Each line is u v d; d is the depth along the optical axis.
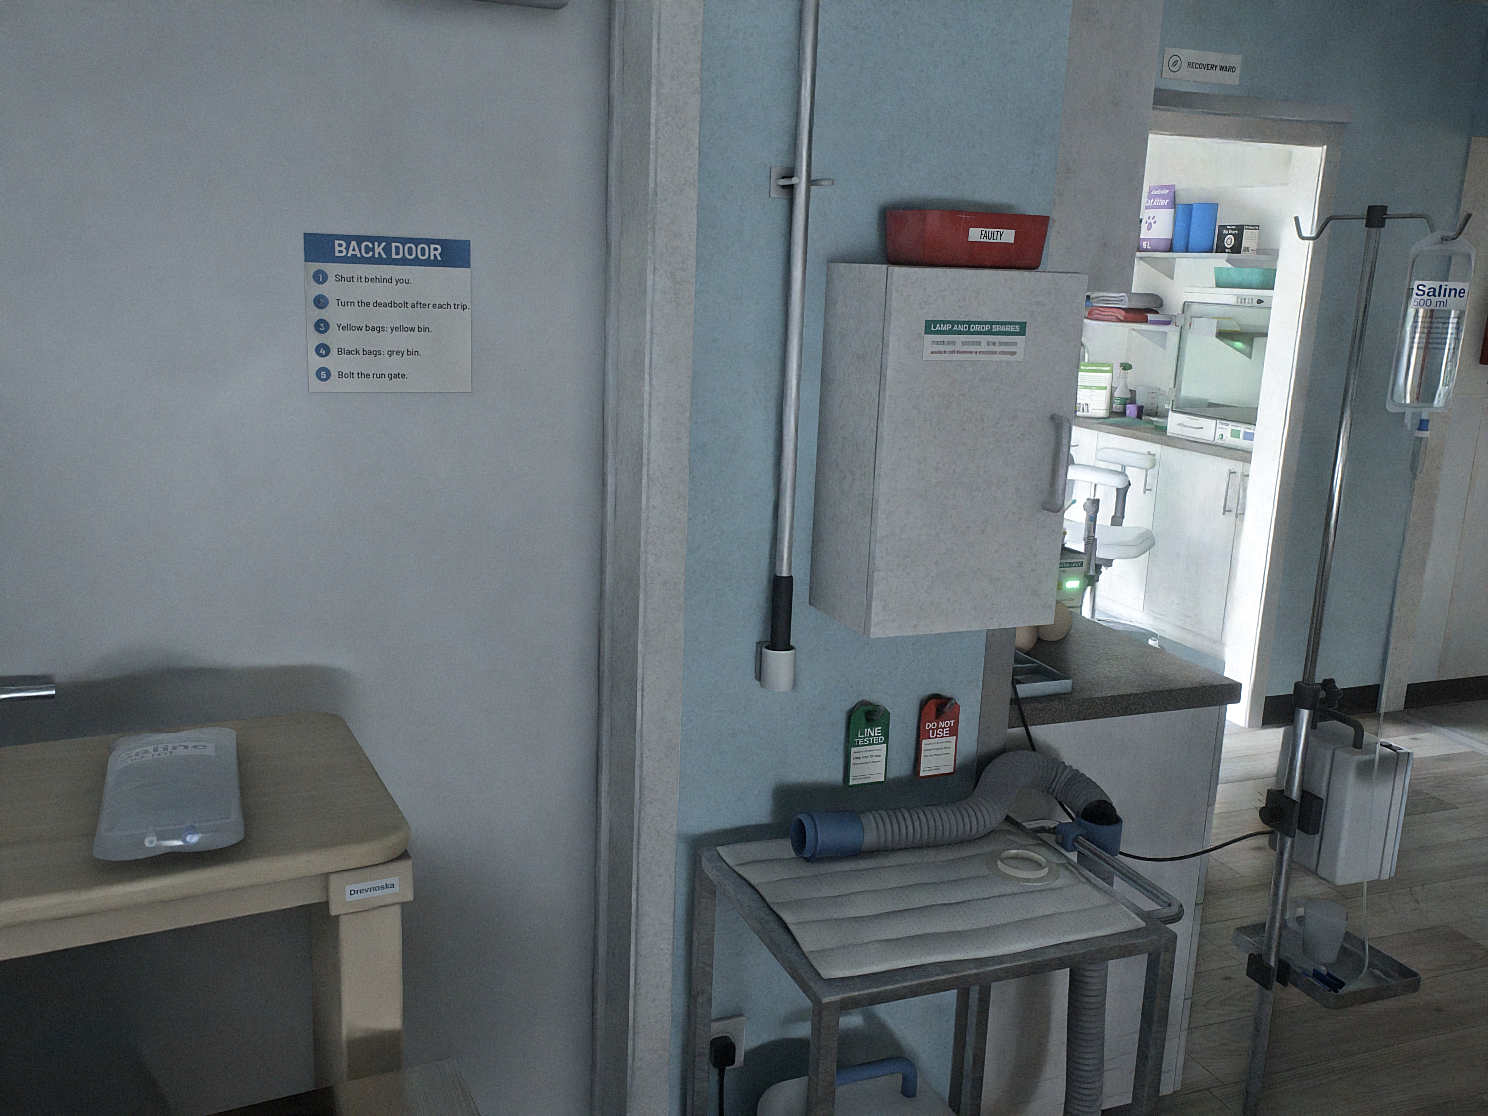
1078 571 3.656
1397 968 2.187
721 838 1.939
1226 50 4.202
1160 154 6.660
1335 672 4.987
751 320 1.777
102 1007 1.805
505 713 1.926
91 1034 1.808
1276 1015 2.989
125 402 1.650
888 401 1.669
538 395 1.840
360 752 1.477
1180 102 4.110
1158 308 6.721
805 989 1.542
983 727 2.068
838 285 1.770
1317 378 4.638
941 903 1.712
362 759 1.456
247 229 1.658
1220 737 2.373
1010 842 1.910
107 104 1.573
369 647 1.830
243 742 1.493
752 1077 2.054
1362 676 5.043
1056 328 1.738
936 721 2.004
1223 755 4.577
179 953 1.827
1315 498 4.758
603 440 1.886
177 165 1.614
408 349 1.760
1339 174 4.475
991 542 1.774
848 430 1.763
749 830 1.953
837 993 1.512
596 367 1.862
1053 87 1.868
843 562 1.795
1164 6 4.084
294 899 1.254
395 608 1.832
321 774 1.412
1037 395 1.750
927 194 1.833
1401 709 5.139
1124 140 2.057
